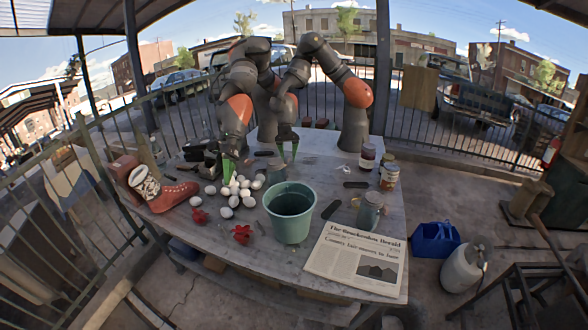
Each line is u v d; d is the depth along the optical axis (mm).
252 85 859
